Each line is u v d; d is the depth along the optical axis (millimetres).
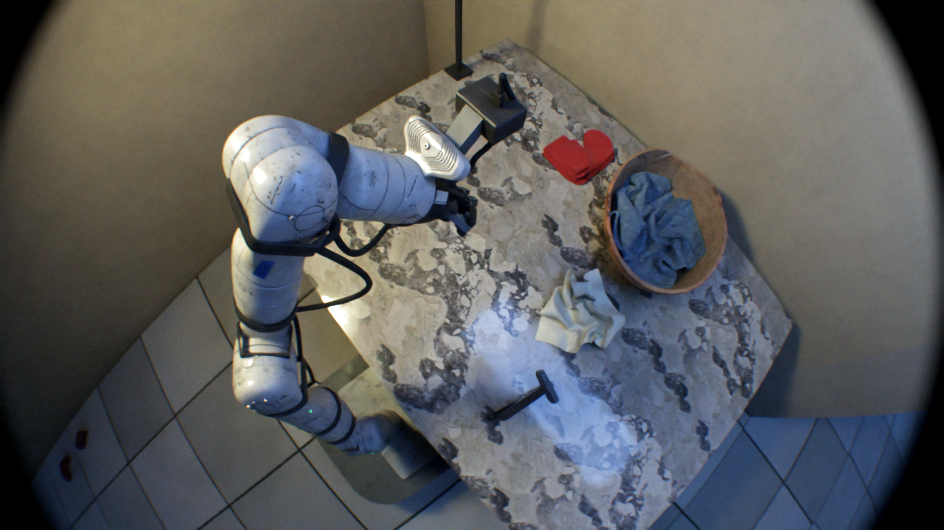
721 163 783
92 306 1038
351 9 1087
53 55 420
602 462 628
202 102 943
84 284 948
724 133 718
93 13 448
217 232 1434
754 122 625
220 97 986
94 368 1215
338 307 729
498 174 833
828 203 556
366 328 716
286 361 425
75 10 396
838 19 309
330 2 1004
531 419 660
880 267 481
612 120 899
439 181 387
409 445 1016
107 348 1237
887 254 451
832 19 320
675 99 778
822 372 792
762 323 715
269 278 272
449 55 1443
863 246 510
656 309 730
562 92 928
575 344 699
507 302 736
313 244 250
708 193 714
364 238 779
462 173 347
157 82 760
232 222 1470
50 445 1096
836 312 662
